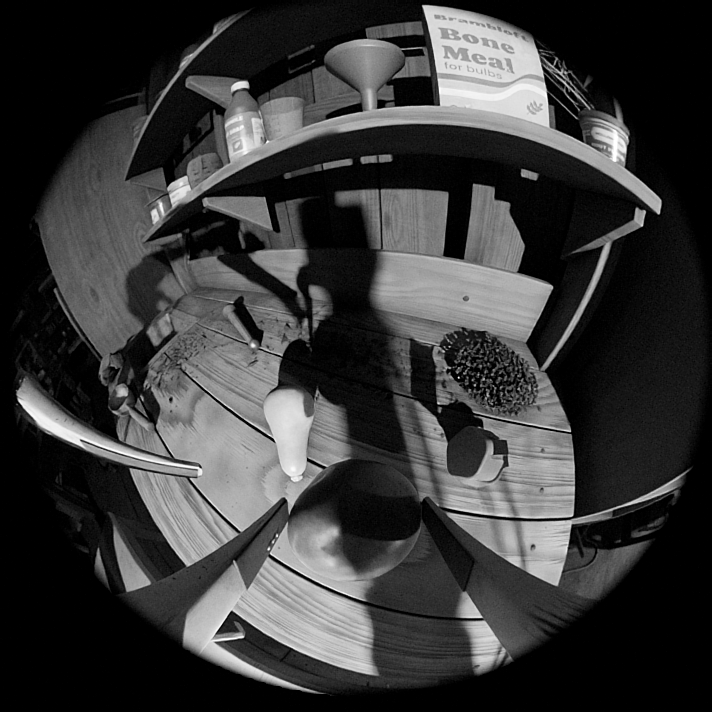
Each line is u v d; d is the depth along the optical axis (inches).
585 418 7.68
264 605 2.99
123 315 19.39
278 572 4.57
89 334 12.93
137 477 6.36
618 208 2.45
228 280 24.34
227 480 7.82
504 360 11.60
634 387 3.90
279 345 15.50
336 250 15.37
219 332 17.88
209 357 15.06
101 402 45.15
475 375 10.86
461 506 6.53
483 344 12.54
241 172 7.31
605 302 7.17
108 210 10.13
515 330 13.26
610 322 6.65
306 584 4.26
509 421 9.31
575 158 2.03
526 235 11.49
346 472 4.18
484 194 8.95
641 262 3.17
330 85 7.61
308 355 14.44
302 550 2.71
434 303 15.13
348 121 4.27
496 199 10.91
